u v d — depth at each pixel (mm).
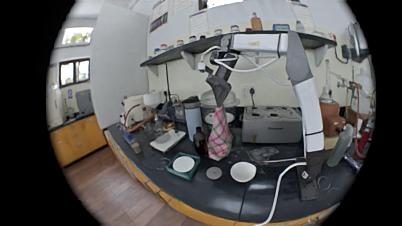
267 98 680
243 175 267
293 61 162
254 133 420
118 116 766
